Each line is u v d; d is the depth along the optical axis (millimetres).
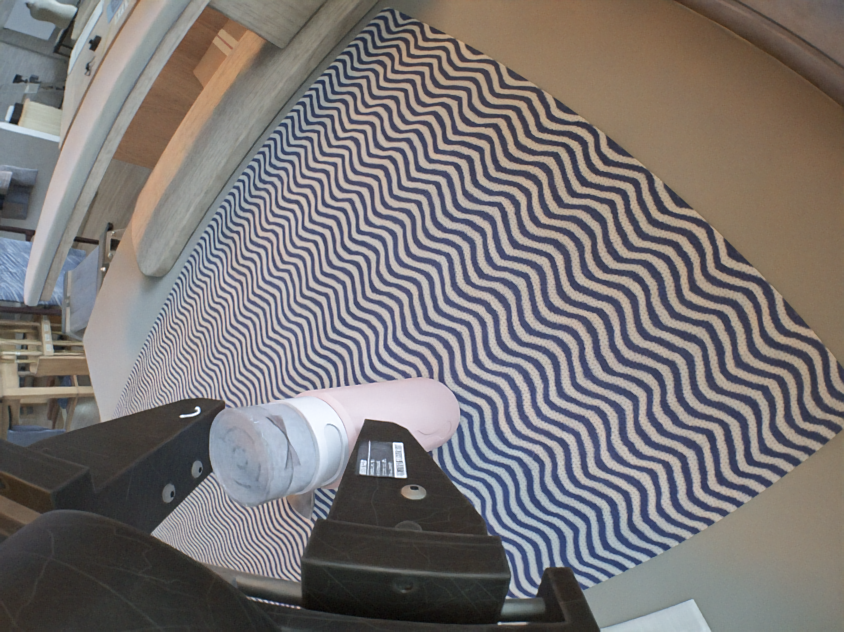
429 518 85
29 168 2834
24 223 3188
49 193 323
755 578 134
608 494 177
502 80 218
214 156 344
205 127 362
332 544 64
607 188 186
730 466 149
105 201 3020
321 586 59
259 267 317
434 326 232
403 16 261
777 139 143
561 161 198
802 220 138
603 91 188
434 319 232
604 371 183
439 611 60
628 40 180
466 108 229
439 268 232
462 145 229
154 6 217
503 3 220
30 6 2928
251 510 312
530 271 205
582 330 190
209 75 918
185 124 390
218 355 343
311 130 299
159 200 402
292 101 318
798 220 139
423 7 253
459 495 96
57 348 2724
